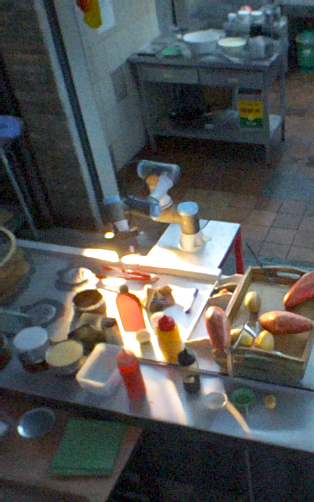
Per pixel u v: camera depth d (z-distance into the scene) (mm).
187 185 4580
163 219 2459
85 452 1730
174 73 4425
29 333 1891
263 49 4220
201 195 4455
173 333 1852
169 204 2420
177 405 1795
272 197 4442
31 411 1817
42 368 1896
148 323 2091
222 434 1717
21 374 1900
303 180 4623
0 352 1887
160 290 2182
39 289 2249
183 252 2509
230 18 4486
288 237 3992
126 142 4624
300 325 1862
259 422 1743
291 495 2240
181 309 2149
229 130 4831
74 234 4052
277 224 4122
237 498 2456
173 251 2516
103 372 1856
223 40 4371
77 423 1811
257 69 4215
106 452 1730
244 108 4644
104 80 4150
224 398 1796
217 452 2153
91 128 3782
